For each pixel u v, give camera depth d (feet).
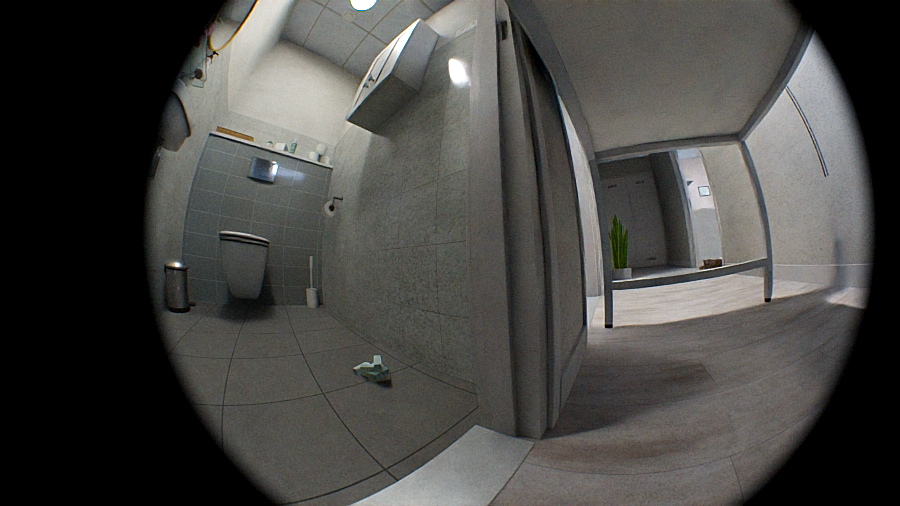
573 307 1.670
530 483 0.438
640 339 1.982
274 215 2.852
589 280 5.288
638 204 13.152
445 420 0.949
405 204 2.188
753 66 0.589
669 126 2.113
